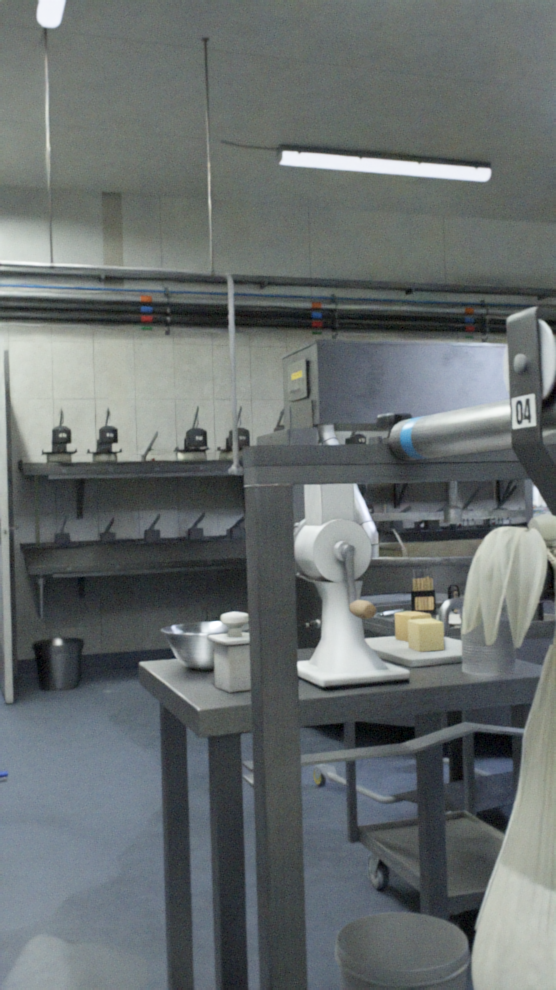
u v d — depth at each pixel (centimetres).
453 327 774.3
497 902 75.8
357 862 308.2
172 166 650.1
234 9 446.6
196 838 335.0
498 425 80.9
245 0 438.9
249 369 728.8
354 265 757.1
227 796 137.8
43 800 384.4
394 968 177.5
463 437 86.7
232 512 722.3
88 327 686.4
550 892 71.7
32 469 627.6
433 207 759.3
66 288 682.3
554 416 73.4
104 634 691.2
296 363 485.3
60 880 300.7
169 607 706.1
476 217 790.0
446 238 782.4
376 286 750.2
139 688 616.6
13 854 324.8
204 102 548.5
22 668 673.1
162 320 701.7
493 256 795.4
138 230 705.1
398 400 474.4
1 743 481.2
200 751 453.6
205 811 364.3
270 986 96.7
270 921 96.7
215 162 645.0
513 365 77.0
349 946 173.8
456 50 494.3
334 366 464.4
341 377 465.4
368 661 149.7
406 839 284.5
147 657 700.1
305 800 374.0
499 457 105.9
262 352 732.3
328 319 749.4
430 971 156.7
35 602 677.0
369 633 440.5
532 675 151.3
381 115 574.8
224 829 137.6
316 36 474.9
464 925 260.4
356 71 514.9
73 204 691.0
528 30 475.4
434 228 779.3
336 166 627.7
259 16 453.7
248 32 468.8
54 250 686.2
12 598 671.9
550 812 73.3
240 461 685.0
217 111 561.6
